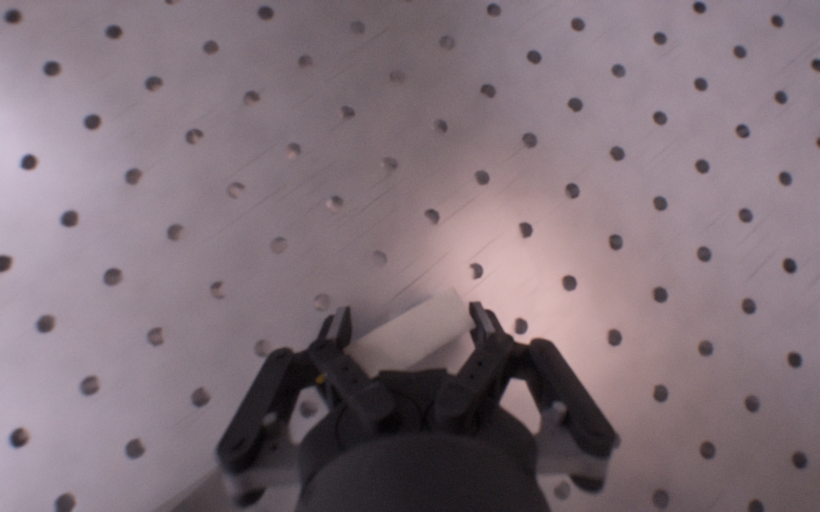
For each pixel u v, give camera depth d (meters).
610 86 0.257
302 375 0.154
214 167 0.229
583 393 0.124
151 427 0.207
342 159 0.236
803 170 0.260
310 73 0.242
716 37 0.269
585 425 0.111
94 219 0.220
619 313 0.236
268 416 0.119
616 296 0.237
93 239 0.218
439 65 0.250
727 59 0.267
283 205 0.229
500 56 0.254
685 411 0.230
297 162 0.234
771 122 0.263
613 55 0.261
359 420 0.115
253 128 0.234
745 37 0.271
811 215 0.255
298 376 0.154
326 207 0.231
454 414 0.108
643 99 0.258
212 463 0.207
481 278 0.232
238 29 0.243
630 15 0.266
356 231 0.230
